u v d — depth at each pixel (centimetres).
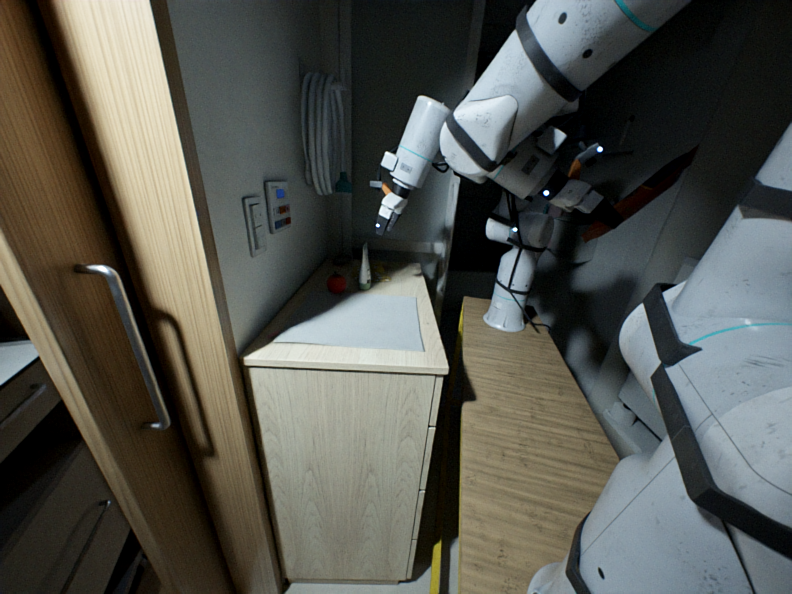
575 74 28.3
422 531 107.7
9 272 32.2
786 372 15.6
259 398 58.9
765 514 14.0
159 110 35.7
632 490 22.7
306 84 76.9
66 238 36.5
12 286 32.9
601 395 166.4
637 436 156.0
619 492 24.1
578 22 25.0
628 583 22.7
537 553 40.8
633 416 158.5
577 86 29.7
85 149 38.1
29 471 61.9
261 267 63.6
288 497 72.3
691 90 122.8
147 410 50.5
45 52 33.3
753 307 19.9
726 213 124.8
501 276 100.5
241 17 50.5
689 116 117.2
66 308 36.9
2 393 52.0
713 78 109.0
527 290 99.4
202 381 53.0
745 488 14.4
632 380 152.8
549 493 49.0
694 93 115.7
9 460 63.8
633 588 22.3
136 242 42.3
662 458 20.4
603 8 23.5
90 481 70.9
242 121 52.6
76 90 34.7
